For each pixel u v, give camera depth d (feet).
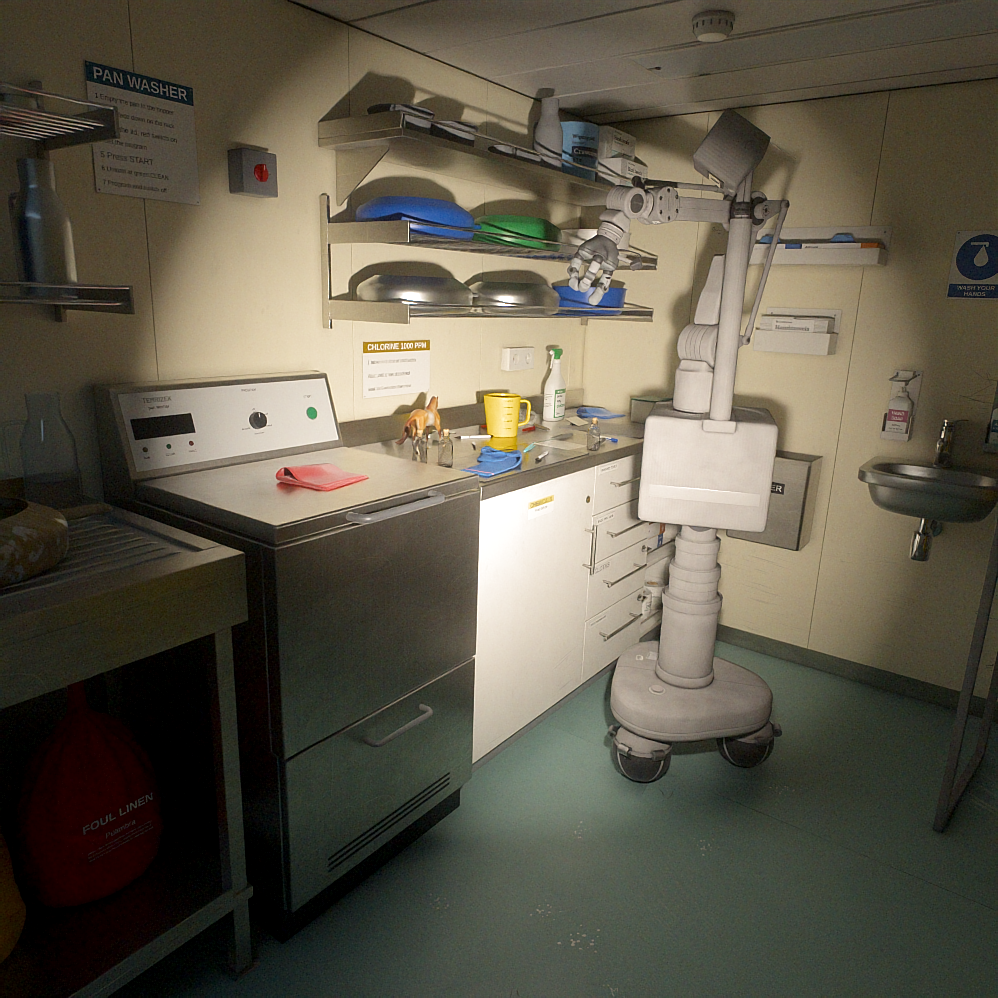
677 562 7.225
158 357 5.811
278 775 4.926
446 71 7.698
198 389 5.836
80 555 4.329
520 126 8.796
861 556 9.088
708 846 6.434
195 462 5.743
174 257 5.772
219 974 5.072
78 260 5.231
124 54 5.232
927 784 7.386
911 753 7.897
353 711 5.282
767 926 5.623
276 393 6.388
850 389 8.821
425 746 6.032
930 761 7.767
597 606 8.352
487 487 6.191
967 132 7.721
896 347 8.459
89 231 5.255
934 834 6.680
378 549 5.193
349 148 6.637
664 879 6.048
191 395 5.784
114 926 4.638
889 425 8.431
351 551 4.990
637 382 10.415
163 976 5.043
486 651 6.734
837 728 8.320
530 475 6.674
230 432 6.005
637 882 6.007
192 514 4.983
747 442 6.319
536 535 7.061
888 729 8.336
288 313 6.690
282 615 4.618
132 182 5.416
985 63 7.096
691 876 6.090
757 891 5.957
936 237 8.045
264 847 5.193
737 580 10.079
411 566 5.503
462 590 6.057
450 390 8.634
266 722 4.888
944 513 7.582
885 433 8.450
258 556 4.600
